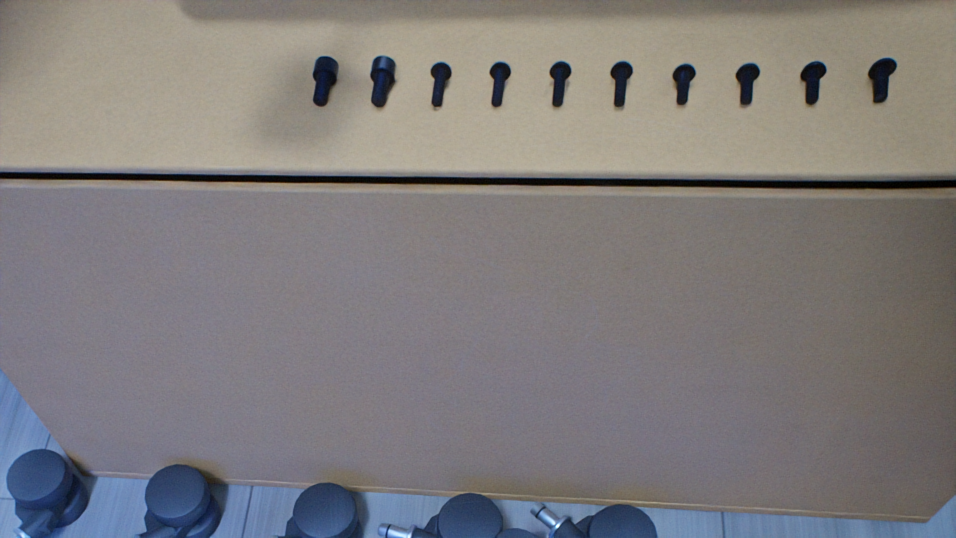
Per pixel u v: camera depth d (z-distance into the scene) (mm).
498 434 639
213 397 637
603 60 461
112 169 459
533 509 688
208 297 540
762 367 542
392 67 457
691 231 453
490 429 634
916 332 500
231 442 691
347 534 679
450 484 712
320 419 647
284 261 505
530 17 481
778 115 433
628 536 647
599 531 651
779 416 584
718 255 465
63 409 675
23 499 708
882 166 413
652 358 545
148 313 560
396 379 593
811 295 483
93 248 513
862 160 415
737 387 562
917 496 652
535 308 516
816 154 419
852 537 686
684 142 430
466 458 673
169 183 467
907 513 675
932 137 417
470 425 632
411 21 488
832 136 424
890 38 448
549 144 437
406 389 602
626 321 518
